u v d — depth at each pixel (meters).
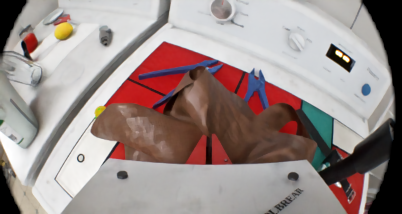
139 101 0.319
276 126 0.294
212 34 0.457
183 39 0.418
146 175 0.087
